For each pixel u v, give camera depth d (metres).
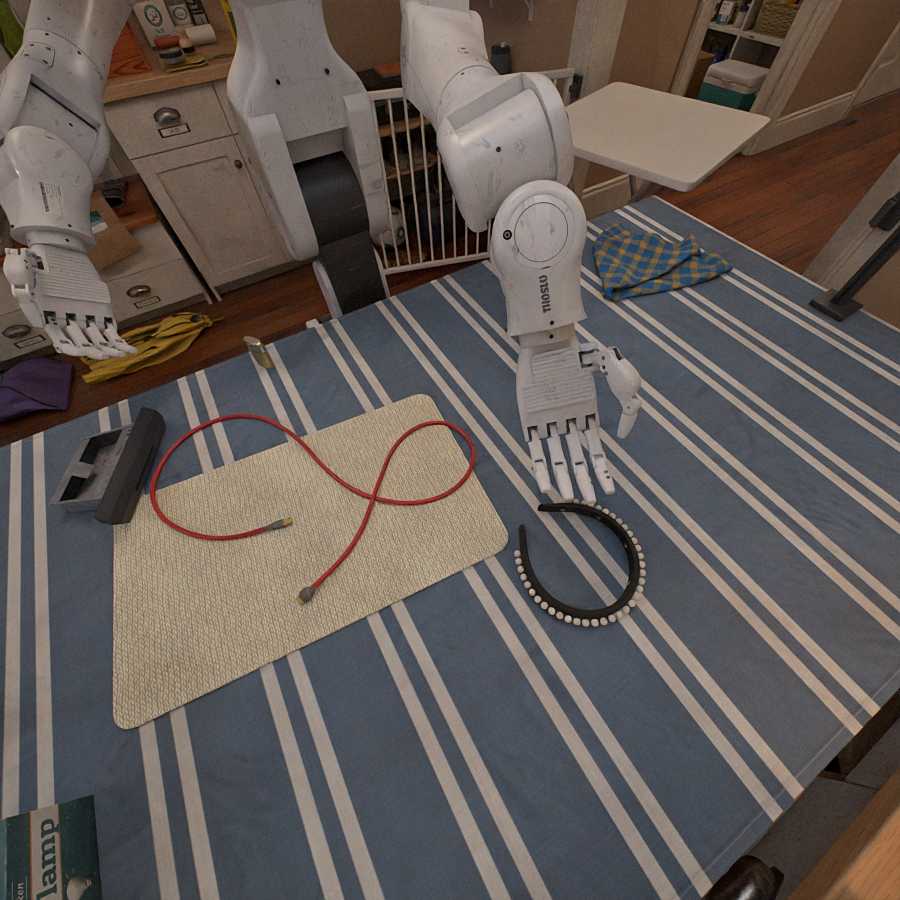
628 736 0.389
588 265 0.804
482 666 0.425
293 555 0.492
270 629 0.447
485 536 0.499
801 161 2.716
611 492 0.382
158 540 0.508
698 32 1.871
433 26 0.429
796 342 0.672
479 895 0.334
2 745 0.399
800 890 0.384
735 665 0.419
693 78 3.006
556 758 0.382
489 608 0.457
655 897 0.331
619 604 0.439
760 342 0.674
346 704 0.410
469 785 0.373
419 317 0.733
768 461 0.550
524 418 0.407
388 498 0.531
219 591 0.471
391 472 0.552
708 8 1.811
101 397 1.728
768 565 0.474
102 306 0.527
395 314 0.739
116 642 0.444
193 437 0.599
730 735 0.388
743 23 2.799
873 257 0.634
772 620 0.442
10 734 0.404
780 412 0.594
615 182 2.303
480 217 0.335
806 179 2.581
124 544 0.506
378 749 0.389
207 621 0.454
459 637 0.441
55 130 0.485
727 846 0.346
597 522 0.509
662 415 0.597
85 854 0.344
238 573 0.482
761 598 0.454
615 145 1.234
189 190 1.664
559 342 0.374
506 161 0.311
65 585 0.484
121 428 0.563
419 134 2.395
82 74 0.512
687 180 1.103
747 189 2.533
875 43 2.634
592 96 1.459
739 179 2.605
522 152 0.308
